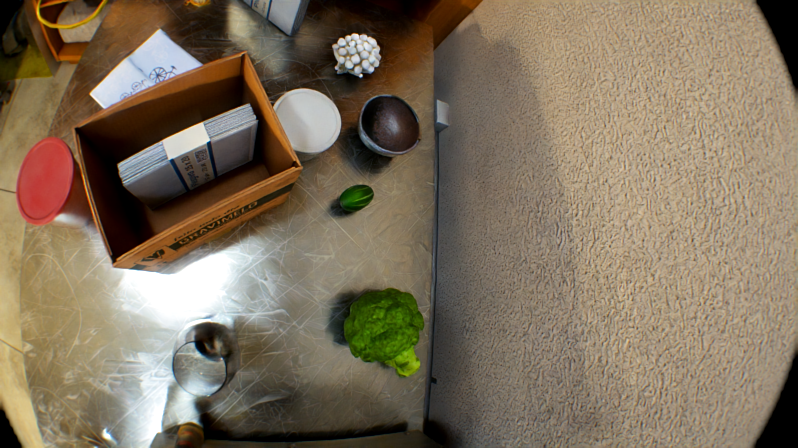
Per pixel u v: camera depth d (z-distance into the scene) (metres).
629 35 0.364
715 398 0.194
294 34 0.605
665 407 0.258
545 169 0.534
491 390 0.565
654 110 0.337
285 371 0.491
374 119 0.625
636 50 0.356
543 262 0.514
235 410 0.440
